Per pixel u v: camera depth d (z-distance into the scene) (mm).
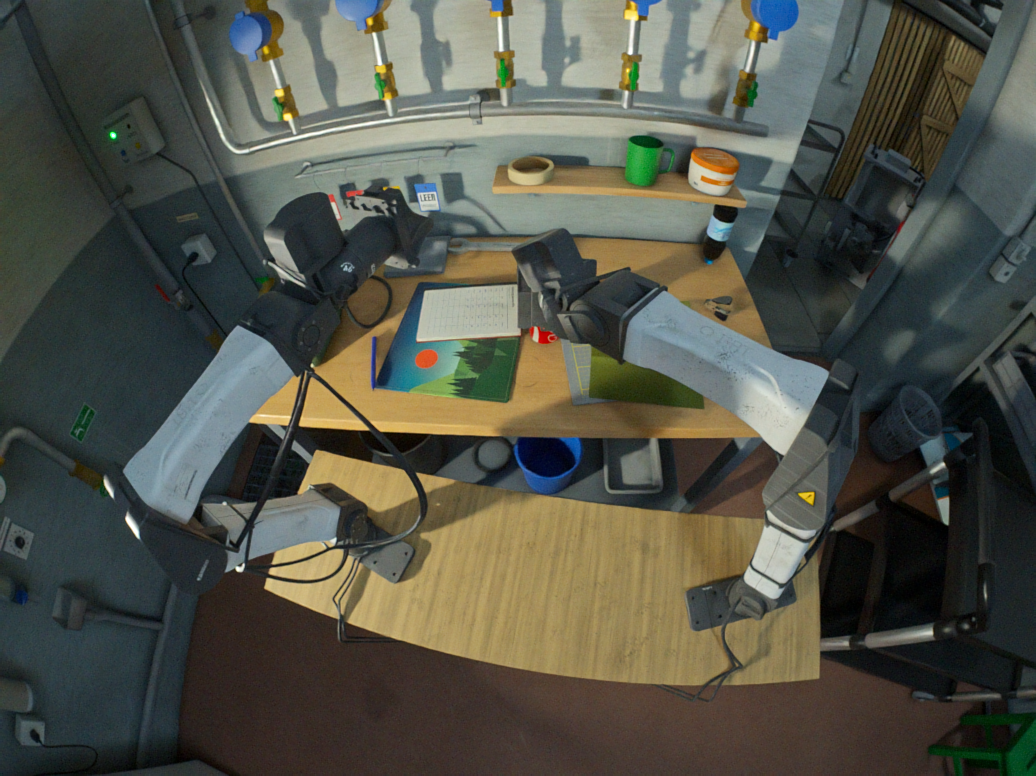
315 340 358
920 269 1154
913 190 1549
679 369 341
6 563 427
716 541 607
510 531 634
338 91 672
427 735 996
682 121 634
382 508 657
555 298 412
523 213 949
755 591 437
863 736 827
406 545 611
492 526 639
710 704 1020
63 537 651
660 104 694
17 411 539
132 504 216
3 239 443
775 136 708
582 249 955
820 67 551
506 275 903
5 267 467
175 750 794
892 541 846
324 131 657
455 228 989
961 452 645
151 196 810
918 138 2051
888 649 674
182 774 647
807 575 554
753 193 840
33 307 582
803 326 1980
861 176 1769
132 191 778
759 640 504
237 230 956
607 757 946
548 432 688
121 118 548
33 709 331
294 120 633
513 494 671
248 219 930
